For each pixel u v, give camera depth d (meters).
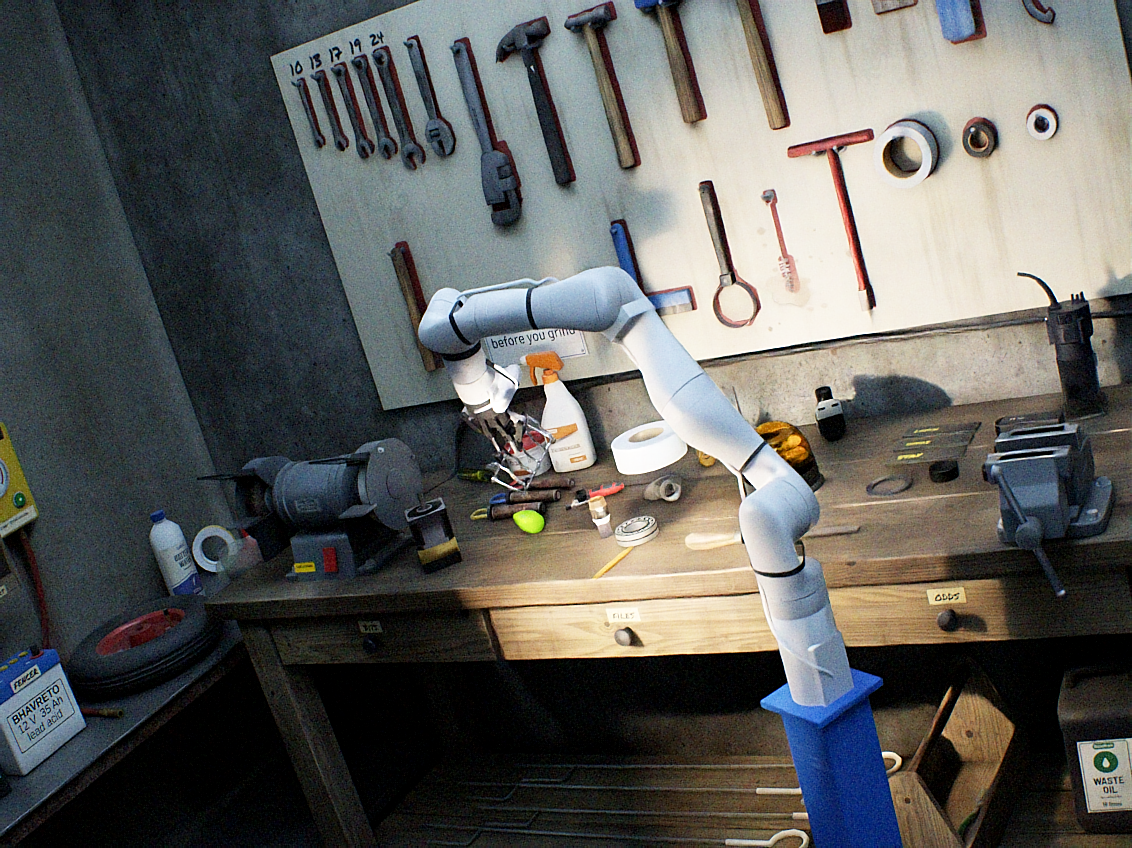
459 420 3.338
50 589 3.305
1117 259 2.452
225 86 3.299
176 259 3.589
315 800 3.146
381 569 2.860
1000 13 2.390
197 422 3.778
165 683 3.029
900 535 2.235
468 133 3.005
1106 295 2.486
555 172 2.905
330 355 3.456
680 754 3.401
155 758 3.525
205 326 3.627
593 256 2.973
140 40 3.374
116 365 3.553
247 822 3.593
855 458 2.624
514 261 3.072
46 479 3.329
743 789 2.989
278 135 3.278
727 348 2.903
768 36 2.610
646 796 3.104
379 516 2.779
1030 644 2.842
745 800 2.965
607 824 3.054
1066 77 2.377
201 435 3.785
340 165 3.199
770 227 2.756
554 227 2.992
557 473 3.105
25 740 2.774
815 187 2.680
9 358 3.269
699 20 2.663
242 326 3.563
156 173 3.512
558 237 2.996
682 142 2.777
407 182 3.128
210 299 3.583
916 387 2.756
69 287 3.444
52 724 2.840
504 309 2.202
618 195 2.890
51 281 3.397
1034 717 2.900
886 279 2.681
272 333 3.522
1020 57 2.402
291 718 3.074
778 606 2.043
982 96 2.461
